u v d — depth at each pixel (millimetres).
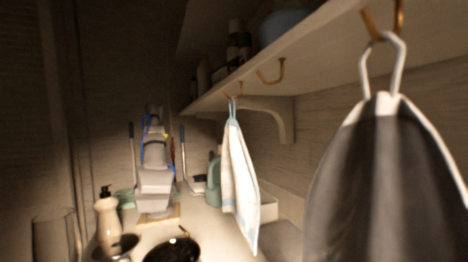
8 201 878
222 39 1056
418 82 334
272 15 281
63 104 940
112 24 1162
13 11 847
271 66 297
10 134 878
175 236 581
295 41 211
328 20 171
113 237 548
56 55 909
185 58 1323
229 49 527
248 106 562
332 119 502
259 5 768
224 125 1180
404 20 174
